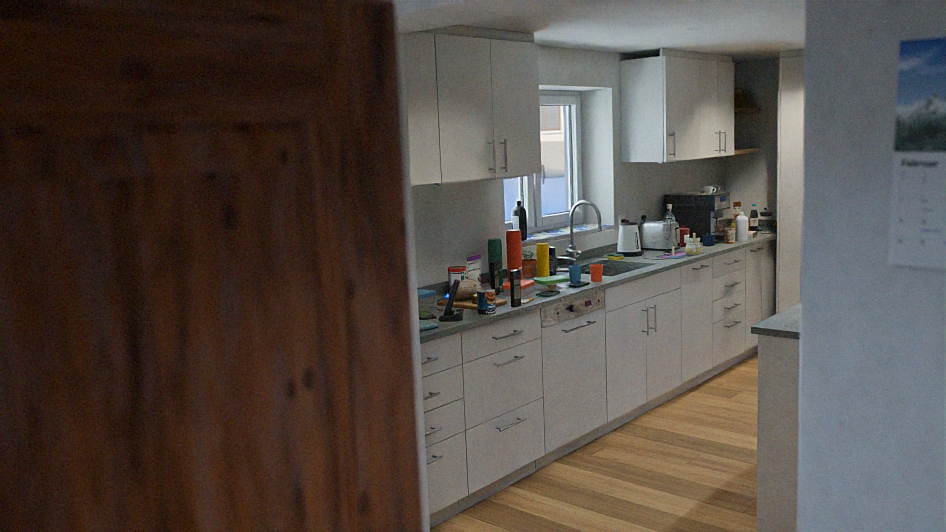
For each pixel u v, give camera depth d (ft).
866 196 5.299
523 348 13.390
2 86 2.446
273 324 3.242
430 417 11.838
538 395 13.782
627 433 15.833
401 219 3.701
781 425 11.132
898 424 5.358
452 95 12.939
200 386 3.019
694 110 19.058
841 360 5.543
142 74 2.764
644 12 12.625
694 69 18.930
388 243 3.651
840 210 5.417
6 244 2.497
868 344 5.414
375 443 3.668
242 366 3.148
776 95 21.937
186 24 2.871
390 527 3.772
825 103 5.388
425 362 11.481
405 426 3.803
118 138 2.760
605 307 15.182
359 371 3.571
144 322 2.842
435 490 12.017
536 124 14.606
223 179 3.036
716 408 17.040
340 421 3.534
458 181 13.412
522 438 13.523
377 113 3.554
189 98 2.898
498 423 13.024
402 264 3.723
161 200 2.860
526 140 14.420
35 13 2.502
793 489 11.142
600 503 12.862
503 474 13.203
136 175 2.789
